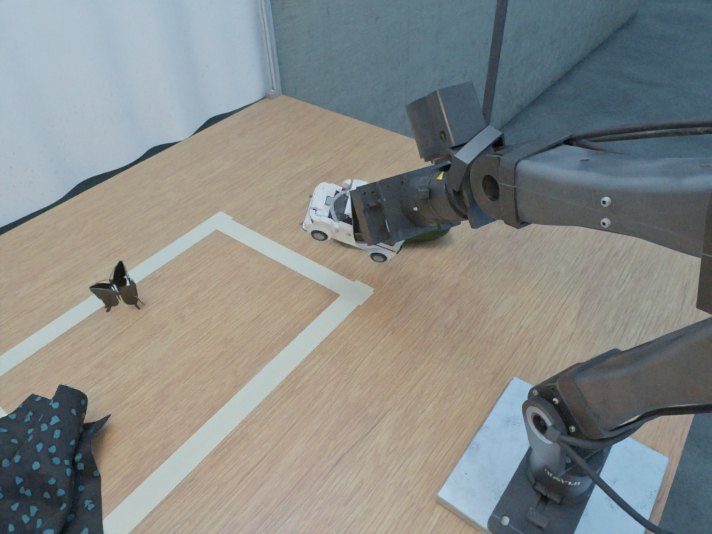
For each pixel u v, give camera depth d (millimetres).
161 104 1097
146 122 1105
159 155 1115
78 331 752
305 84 1576
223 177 1045
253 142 1147
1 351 727
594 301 775
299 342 729
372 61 1793
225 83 1217
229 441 620
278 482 582
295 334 740
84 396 606
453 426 629
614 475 563
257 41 1235
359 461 598
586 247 866
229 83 1223
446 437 618
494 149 521
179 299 796
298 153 1108
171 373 694
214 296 799
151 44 1021
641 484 555
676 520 1388
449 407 648
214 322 760
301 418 641
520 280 811
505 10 827
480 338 728
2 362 712
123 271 795
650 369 358
